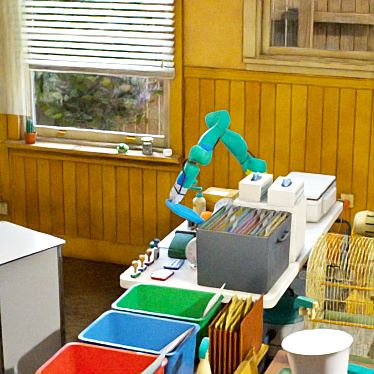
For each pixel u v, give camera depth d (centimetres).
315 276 355.5
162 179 630.8
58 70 627.6
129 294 413.3
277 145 597.3
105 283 624.5
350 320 397.4
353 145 581.0
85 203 655.6
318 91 579.0
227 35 590.2
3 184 674.3
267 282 414.7
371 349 376.7
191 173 454.1
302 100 583.9
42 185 663.5
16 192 672.4
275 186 451.1
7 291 420.8
